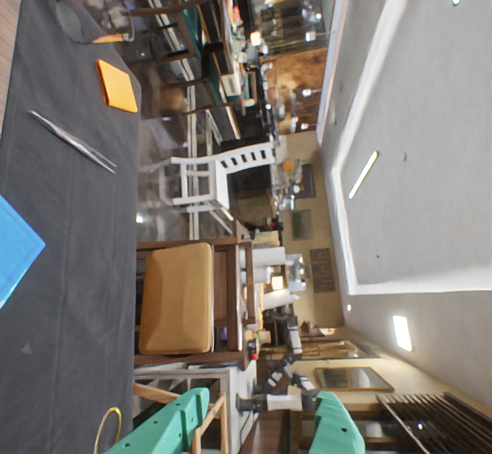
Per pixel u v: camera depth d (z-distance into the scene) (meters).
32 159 0.341
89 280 0.416
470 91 2.262
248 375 1.902
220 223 4.540
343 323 7.795
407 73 3.269
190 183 3.238
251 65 2.484
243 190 4.392
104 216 0.466
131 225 0.535
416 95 3.115
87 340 0.400
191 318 0.868
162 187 2.466
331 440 0.072
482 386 2.111
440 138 2.741
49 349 0.336
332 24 5.555
